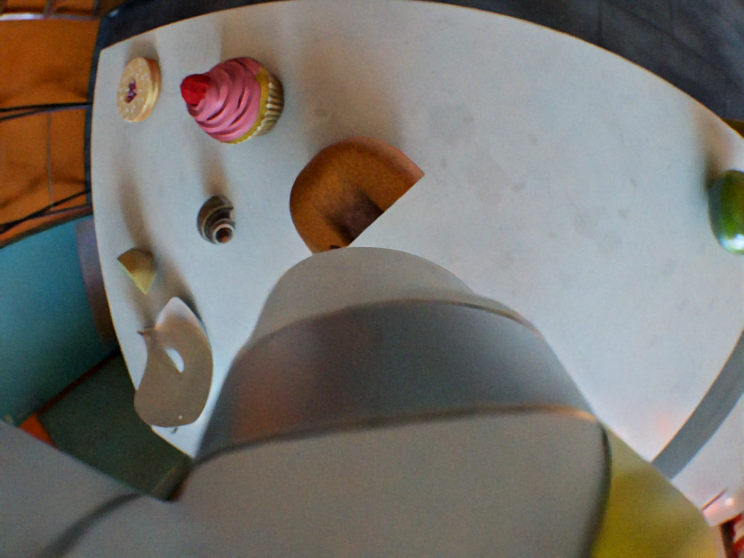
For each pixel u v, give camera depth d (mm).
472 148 190
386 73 186
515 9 656
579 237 188
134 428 1289
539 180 184
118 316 380
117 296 362
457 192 203
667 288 176
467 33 162
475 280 220
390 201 173
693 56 477
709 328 168
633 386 209
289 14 184
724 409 188
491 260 212
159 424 302
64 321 1257
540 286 208
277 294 80
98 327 1539
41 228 1044
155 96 231
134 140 261
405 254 94
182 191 263
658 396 204
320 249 195
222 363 330
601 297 196
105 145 277
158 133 249
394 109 194
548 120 169
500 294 218
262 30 193
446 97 182
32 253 985
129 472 1039
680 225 158
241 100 172
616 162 163
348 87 196
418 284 76
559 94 160
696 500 226
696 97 535
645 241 172
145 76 215
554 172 179
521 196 191
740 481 183
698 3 355
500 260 210
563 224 189
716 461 196
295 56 196
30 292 996
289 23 186
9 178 766
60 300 1218
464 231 210
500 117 178
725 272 150
